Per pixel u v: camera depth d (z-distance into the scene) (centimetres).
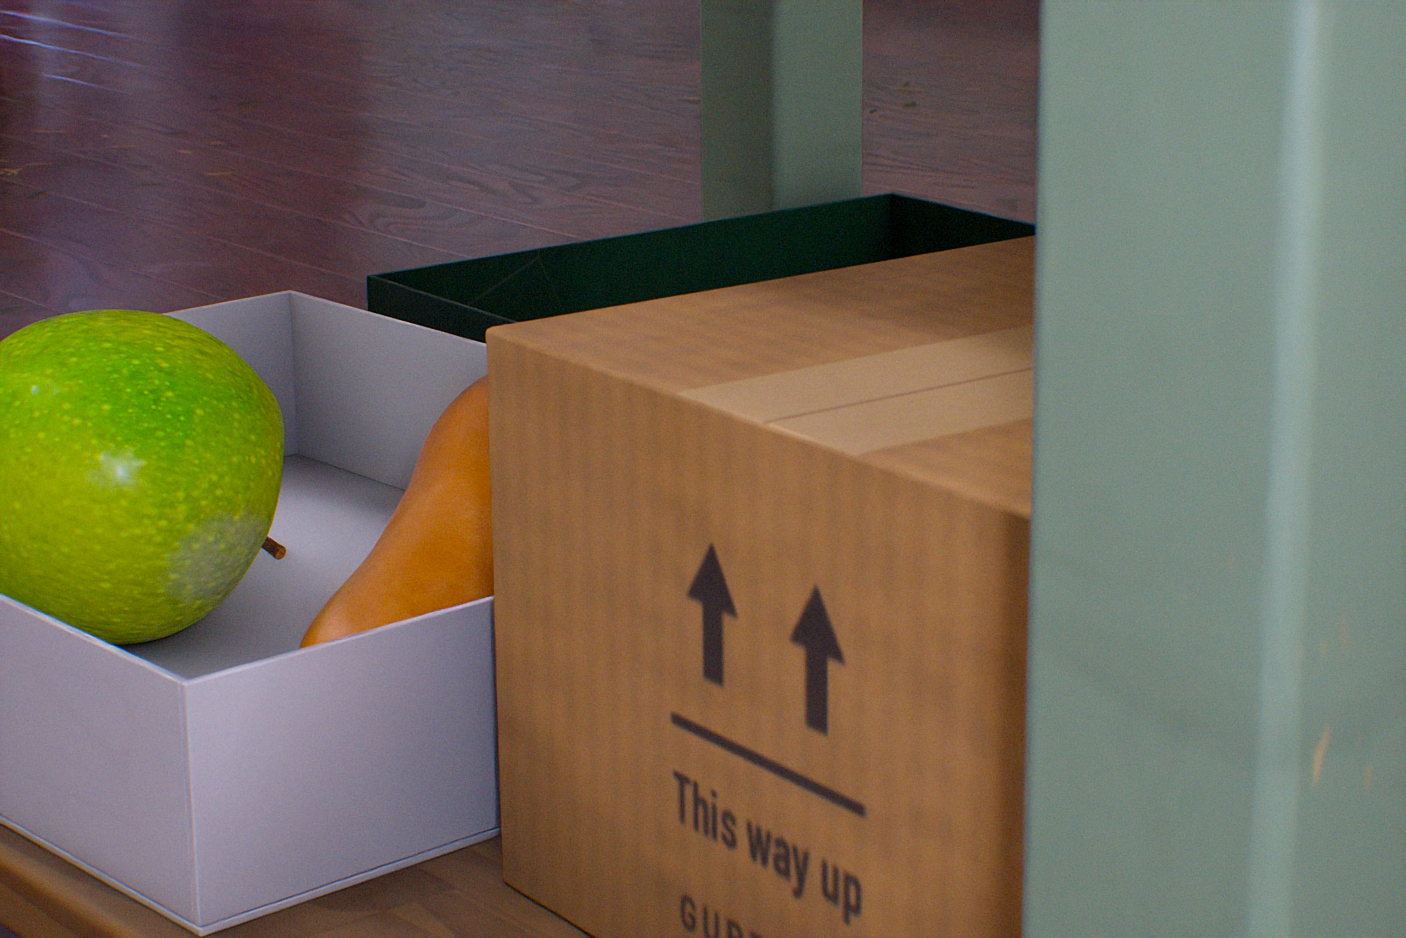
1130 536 33.4
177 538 67.5
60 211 186.4
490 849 59.7
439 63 245.0
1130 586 33.5
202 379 68.2
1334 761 32.9
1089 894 35.0
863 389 50.4
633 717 53.1
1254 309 31.4
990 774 45.1
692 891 52.5
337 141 209.7
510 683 56.5
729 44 97.6
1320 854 33.1
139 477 66.9
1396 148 31.4
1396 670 33.3
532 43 255.5
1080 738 34.6
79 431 66.7
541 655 55.3
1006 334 54.0
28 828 60.3
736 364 52.1
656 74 237.9
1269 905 33.0
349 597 64.1
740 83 97.6
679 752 52.1
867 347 53.2
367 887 58.0
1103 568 33.8
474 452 66.9
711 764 51.3
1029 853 35.7
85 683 57.3
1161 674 33.4
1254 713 32.5
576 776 55.1
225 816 55.7
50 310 160.0
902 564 46.0
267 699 55.8
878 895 48.0
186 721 54.7
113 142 210.4
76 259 172.5
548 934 55.8
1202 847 33.4
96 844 58.2
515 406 54.6
